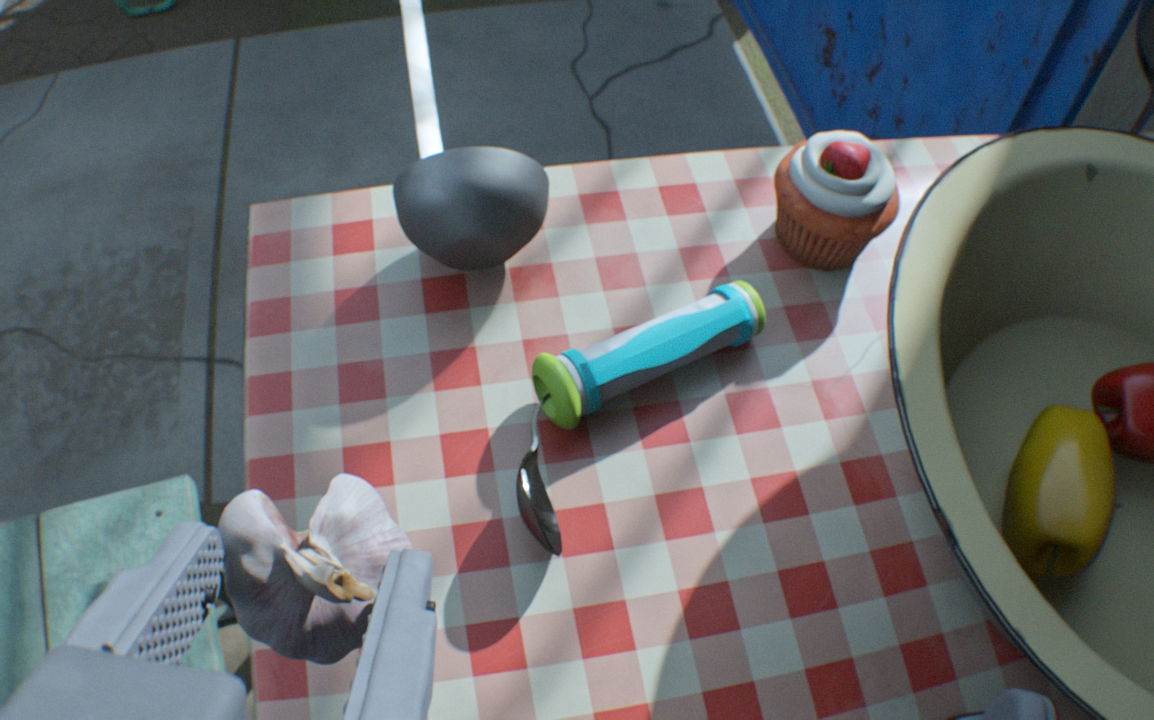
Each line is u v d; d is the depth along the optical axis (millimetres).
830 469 438
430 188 433
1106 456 385
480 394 455
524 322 479
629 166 545
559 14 1819
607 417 450
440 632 388
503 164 435
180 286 1403
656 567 408
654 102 1674
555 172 540
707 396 459
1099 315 486
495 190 433
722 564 410
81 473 1214
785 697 376
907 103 1214
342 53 1732
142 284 1404
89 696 103
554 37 1774
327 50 1737
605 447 441
